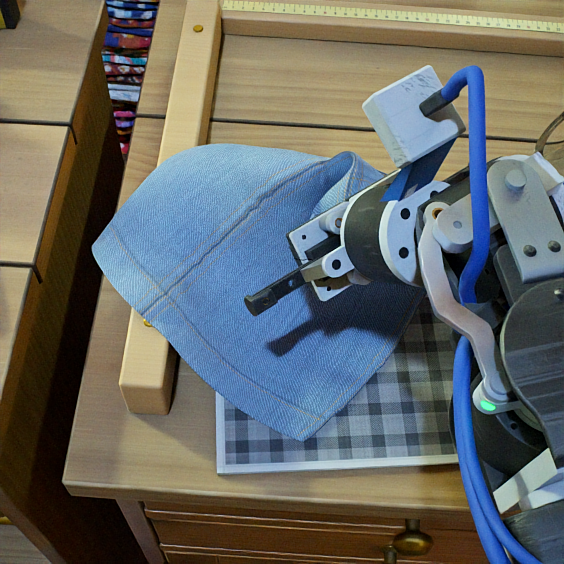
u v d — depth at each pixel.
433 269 0.338
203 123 0.683
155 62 0.768
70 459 0.563
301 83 0.758
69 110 0.680
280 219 0.572
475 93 0.328
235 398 0.571
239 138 0.720
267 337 0.606
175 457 0.566
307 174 0.549
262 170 0.557
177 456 0.566
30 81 0.696
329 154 0.713
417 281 0.419
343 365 0.599
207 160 0.592
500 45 0.779
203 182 0.588
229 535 0.727
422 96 0.374
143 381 0.541
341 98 0.749
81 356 0.816
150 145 0.713
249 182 0.564
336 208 0.483
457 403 0.333
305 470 0.562
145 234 0.586
